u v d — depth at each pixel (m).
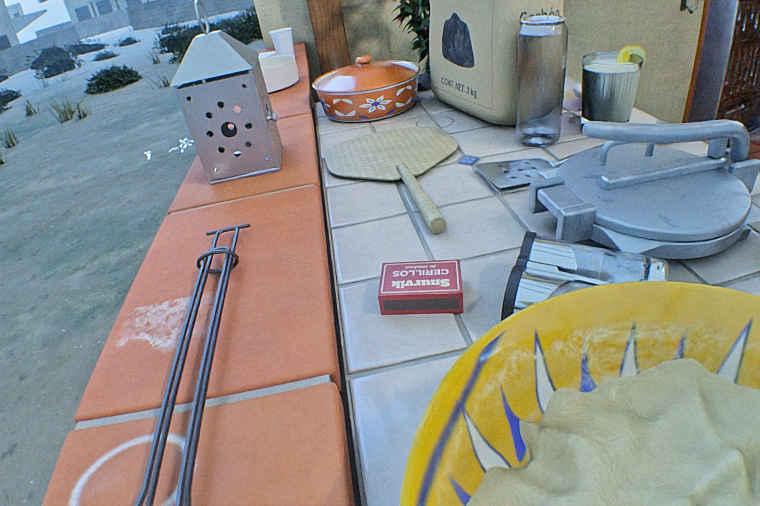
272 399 0.280
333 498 0.222
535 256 0.348
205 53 0.504
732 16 1.721
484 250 0.429
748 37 1.863
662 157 0.445
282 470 0.238
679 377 0.236
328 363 0.299
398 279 0.373
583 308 0.236
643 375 0.245
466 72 0.694
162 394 0.294
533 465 0.221
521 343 0.230
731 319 0.219
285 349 0.315
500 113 0.656
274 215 0.486
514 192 0.517
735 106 2.096
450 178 0.565
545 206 0.416
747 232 0.378
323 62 1.469
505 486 0.208
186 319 0.327
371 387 0.313
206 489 0.233
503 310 0.319
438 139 0.662
